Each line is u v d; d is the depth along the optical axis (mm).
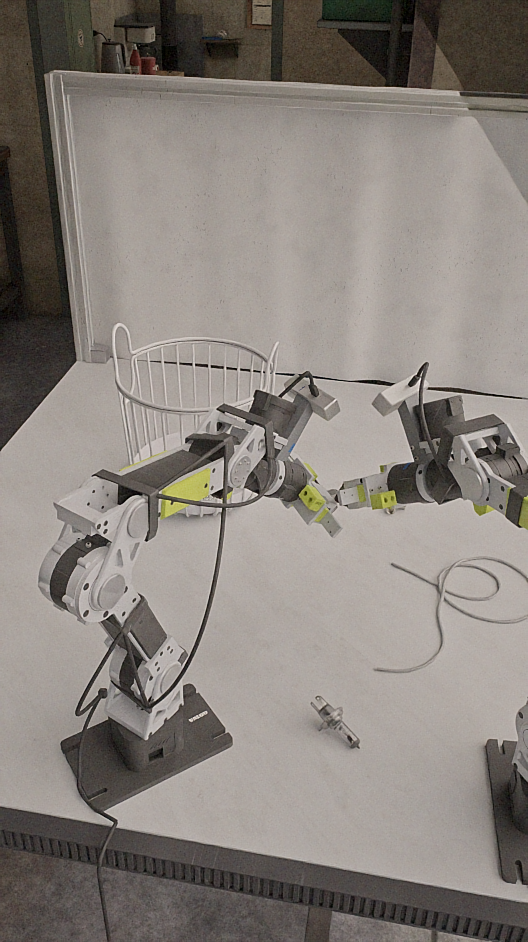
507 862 1046
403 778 1157
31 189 4174
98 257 2095
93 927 1814
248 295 2075
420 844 1075
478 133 1788
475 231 1901
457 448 1037
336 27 2047
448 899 1019
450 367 2091
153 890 1884
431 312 2012
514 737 1218
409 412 1118
